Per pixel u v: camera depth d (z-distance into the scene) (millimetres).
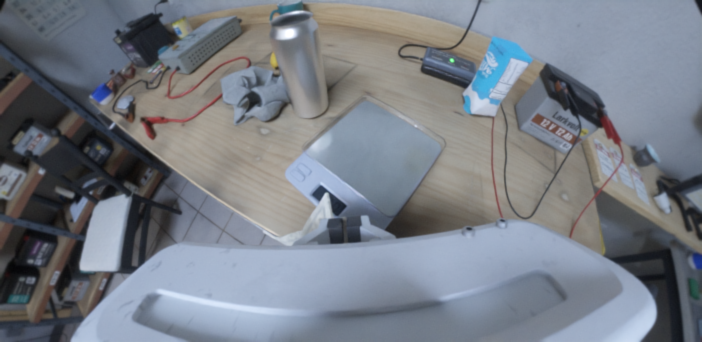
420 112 334
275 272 63
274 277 61
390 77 382
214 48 476
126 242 656
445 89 367
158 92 432
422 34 448
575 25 227
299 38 194
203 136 327
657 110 198
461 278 52
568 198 249
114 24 685
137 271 53
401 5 411
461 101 351
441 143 303
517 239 64
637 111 242
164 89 435
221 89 393
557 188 260
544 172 276
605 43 207
